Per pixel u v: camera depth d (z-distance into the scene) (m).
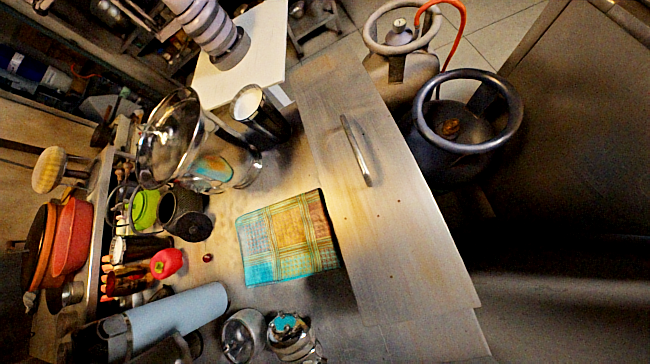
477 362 0.214
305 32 1.426
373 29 0.585
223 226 0.455
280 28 0.635
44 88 1.962
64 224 0.610
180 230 0.429
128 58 1.725
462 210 0.909
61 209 0.658
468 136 0.476
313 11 1.350
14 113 0.828
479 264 0.558
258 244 0.387
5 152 0.815
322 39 1.588
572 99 0.334
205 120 0.285
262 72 0.608
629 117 0.255
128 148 1.189
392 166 0.251
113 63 1.680
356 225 0.251
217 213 0.473
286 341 0.252
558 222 0.463
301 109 0.336
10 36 1.416
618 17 0.221
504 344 0.241
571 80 0.323
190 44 1.975
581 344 0.190
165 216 0.501
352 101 0.299
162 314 0.263
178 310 0.285
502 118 0.543
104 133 1.088
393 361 0.258
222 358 0.370
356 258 0.241
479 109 0.465
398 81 0.600
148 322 0.241
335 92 0.316
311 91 0.337
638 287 0.224
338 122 0.300
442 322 0.248
